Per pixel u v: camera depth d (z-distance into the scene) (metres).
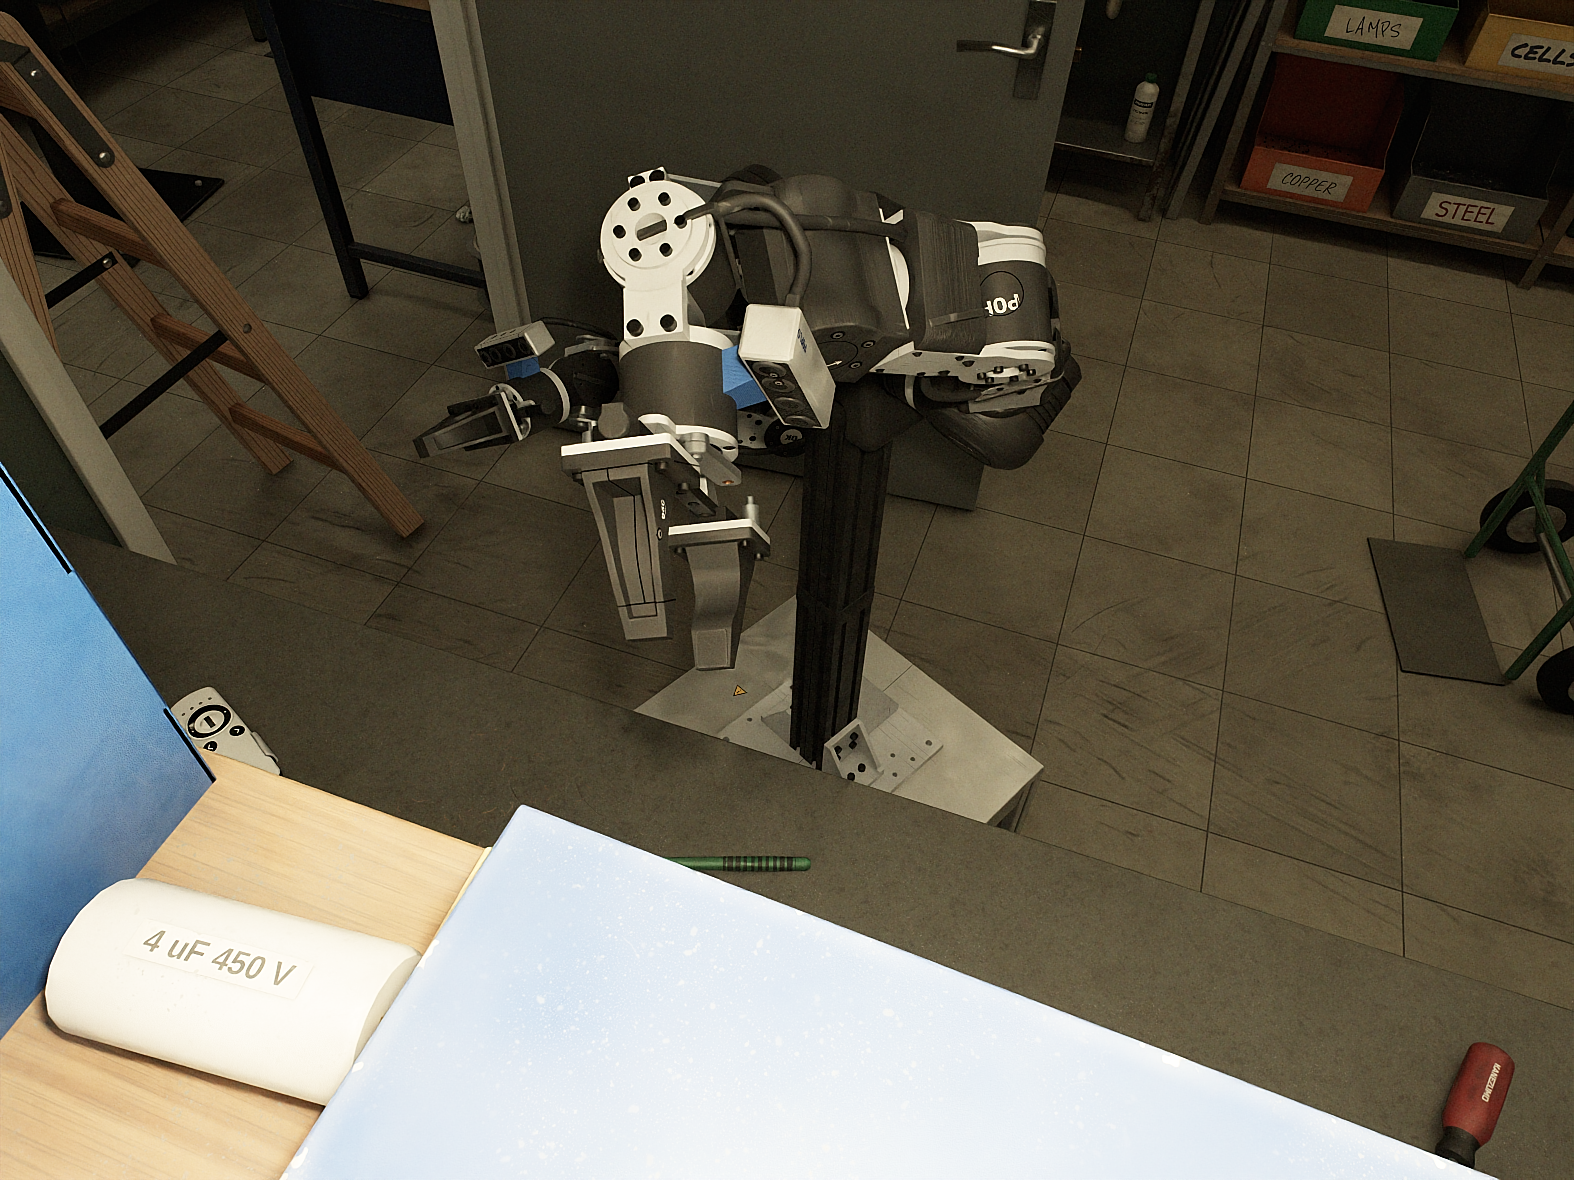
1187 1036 0.857
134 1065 0.249
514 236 2.279
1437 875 1.899
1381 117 3.325
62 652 0.239
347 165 3.387
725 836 0.958
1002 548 2.388
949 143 1.857
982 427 0.827
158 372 2.686
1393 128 3.114
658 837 0.955
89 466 1.386
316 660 1.070
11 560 0.221
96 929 0.234
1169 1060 0.183
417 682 1.056
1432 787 2.019
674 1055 0.181
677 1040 0.183
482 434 1.001
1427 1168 0.174
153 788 0.277
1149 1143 0.175
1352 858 1.915
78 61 3.796
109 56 3.830
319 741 1.008
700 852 0.947
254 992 0.227
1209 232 3.304
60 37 3.474
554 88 1.964
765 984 0.189
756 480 2.505
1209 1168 0.173
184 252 1.673
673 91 1.912
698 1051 0.182
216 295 1.746
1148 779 2.008
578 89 1.954
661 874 0.202
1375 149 3.279
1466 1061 0.834
